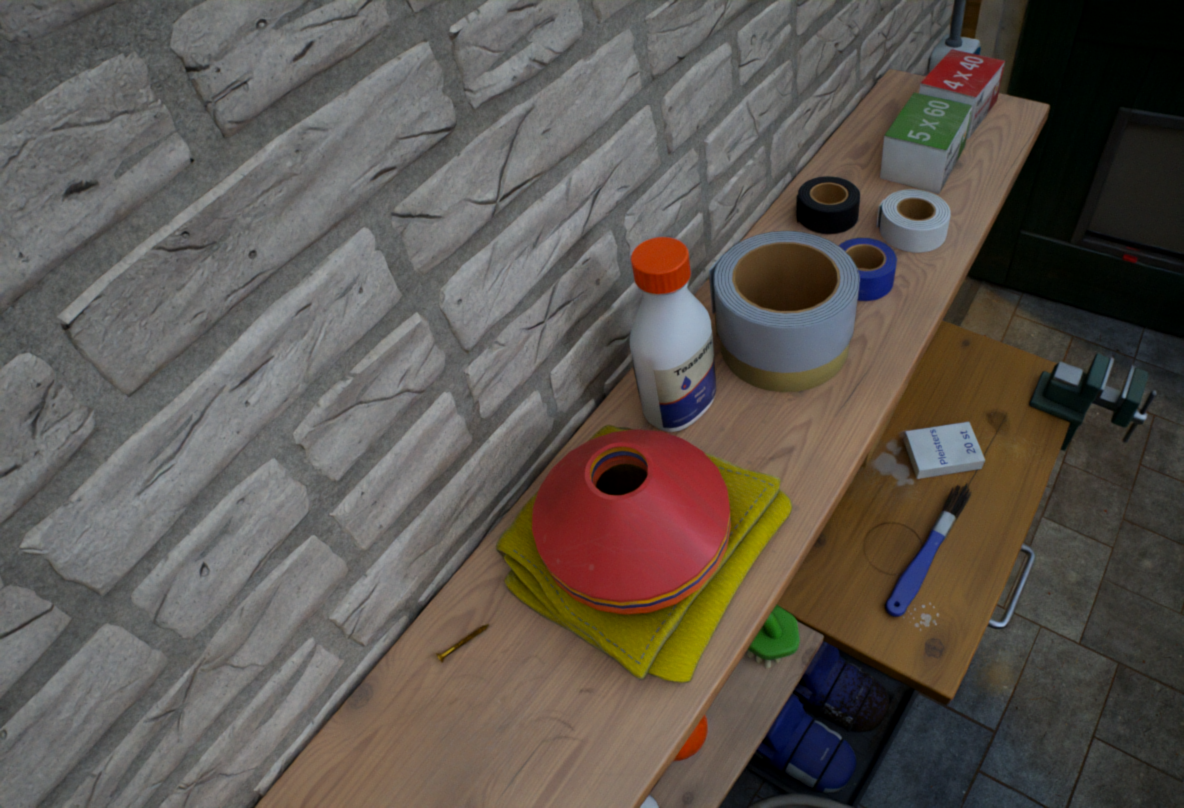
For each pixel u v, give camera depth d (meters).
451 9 0.329
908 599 0.809
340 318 0.353
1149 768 1.385
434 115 0.345
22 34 0.200
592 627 0.448
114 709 0.322
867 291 0.596
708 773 0.748
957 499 0.872
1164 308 1.998
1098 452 1.869
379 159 0.330
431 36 0.327
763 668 0.808
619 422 0.573
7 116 0.206
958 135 0.650
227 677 0.380
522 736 0.437
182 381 0.297
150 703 0.343
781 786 1.505
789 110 0.668
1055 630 1.610
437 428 0.448
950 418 0.962
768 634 0.781
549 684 0.455
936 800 1.444
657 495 0.418
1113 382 1.995
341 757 0.445
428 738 0.445
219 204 0.276
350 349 0.369
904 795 1.465
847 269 0.529
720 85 0.547
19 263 0.224
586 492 0.424
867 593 0.838
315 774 0.440
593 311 0.538
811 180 0.676
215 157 0.270
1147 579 1.631
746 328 0.523
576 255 0.493
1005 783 1.433
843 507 0.913
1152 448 1.841
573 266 0.495
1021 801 1.404
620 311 0.563
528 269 0.454
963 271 0.608
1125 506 1.758
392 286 0.372
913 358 0.560
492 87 0.367
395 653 0.485
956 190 0.674
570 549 0.432
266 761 0.435
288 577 0.393
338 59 0.292
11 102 0.206
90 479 0.276
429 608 0.502
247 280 0.301
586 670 0.457
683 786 0.744
